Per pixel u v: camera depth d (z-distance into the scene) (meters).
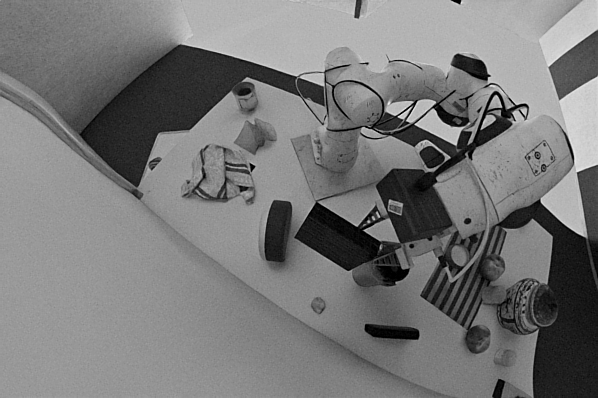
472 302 0.609
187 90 2.224
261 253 0.595
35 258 0.076
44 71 1.349
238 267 0.690
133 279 0.169
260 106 0.979
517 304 0.485
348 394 0.214
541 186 0.161
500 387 0.451
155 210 0.780
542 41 3.129
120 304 0.120
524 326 0.442
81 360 0.054
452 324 0.590
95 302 0.099
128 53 2.123
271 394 0.135
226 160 0.834
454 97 0.511
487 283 0.629
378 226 0.733
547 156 0.149
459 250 0.675
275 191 0.798
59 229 0.126
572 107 2.012
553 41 2.848
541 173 0.156
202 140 0.908
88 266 0.126
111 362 0.067
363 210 0.759
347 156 0.747
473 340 0.512
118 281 0.145
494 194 0.189
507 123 0.209
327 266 0.685
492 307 0.597
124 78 2.272
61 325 0.059
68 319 0.066
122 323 0.103
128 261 0.196
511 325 0.485
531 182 0.165
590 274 1.240
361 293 0.648
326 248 0.353
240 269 0.687
